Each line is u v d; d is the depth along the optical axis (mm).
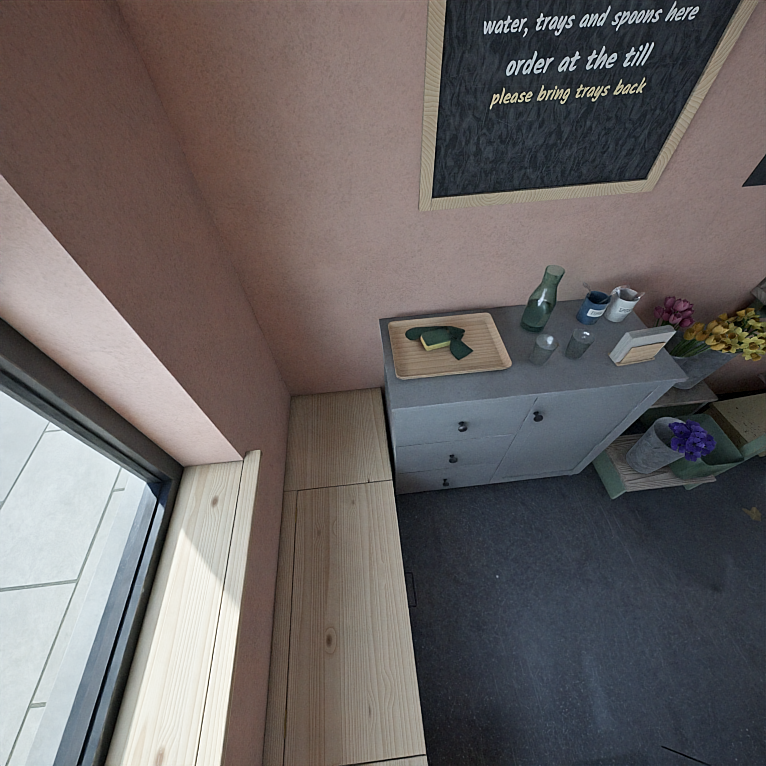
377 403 1656
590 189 1013
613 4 717
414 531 1719
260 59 740
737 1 733
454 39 735
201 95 776
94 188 549
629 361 1161
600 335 1258
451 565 1621
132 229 632
